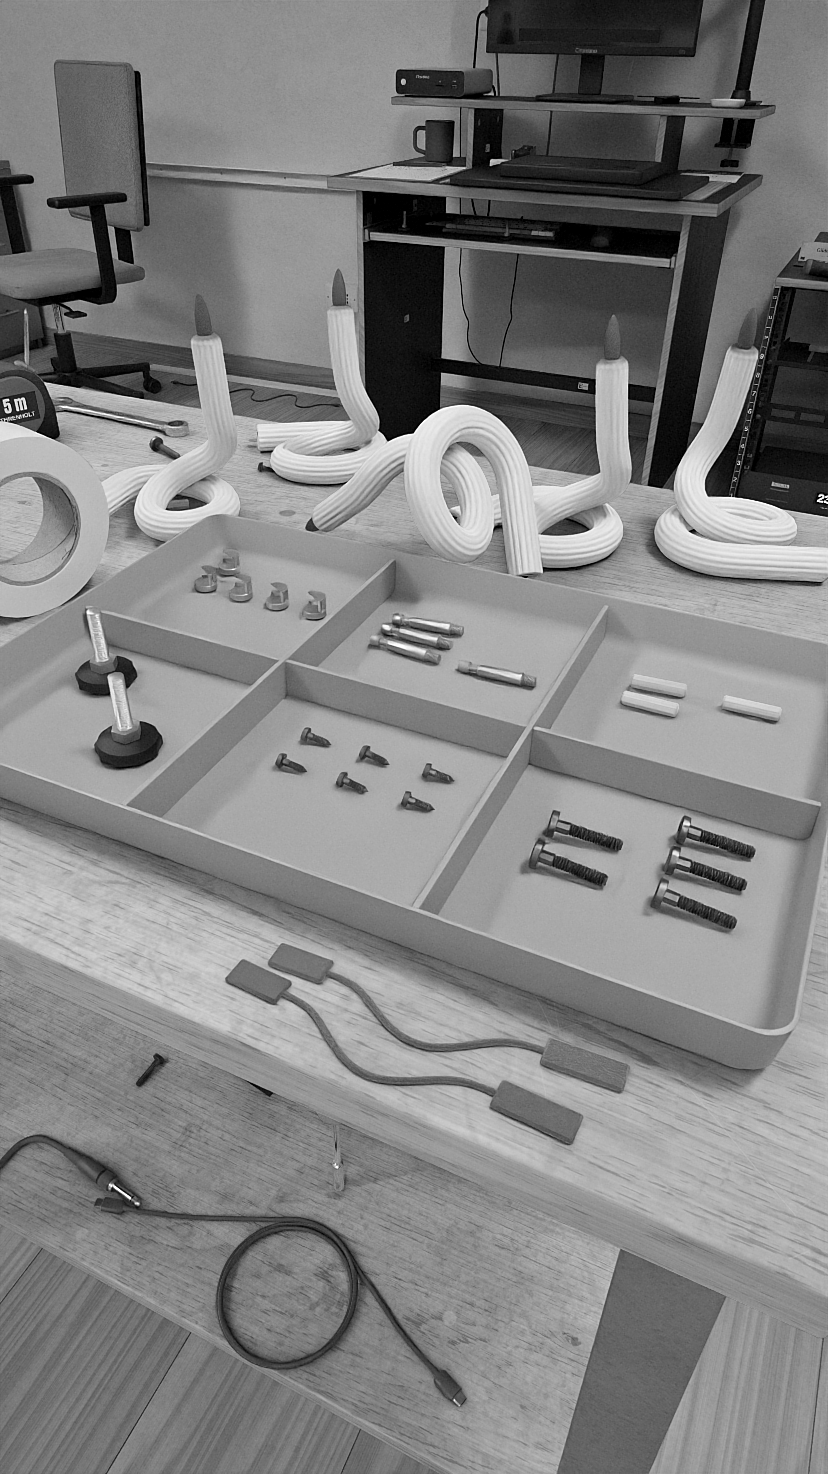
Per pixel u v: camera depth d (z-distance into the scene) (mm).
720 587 646
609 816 451
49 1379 924
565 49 2433
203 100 3158
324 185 3132
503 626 595
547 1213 325
